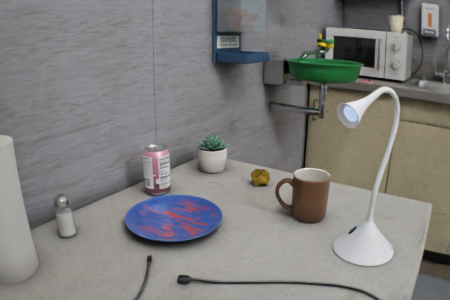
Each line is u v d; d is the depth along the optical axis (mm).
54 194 753
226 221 759
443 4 1810
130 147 927
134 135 931
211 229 691
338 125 1808
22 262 525
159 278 570
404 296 498
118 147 893
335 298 514
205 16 1080
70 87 745
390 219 746
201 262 617
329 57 1916
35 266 559
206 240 687
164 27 947
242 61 1094
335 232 707
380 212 780
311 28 1786
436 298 1407
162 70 974
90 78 785
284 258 627
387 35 1701
